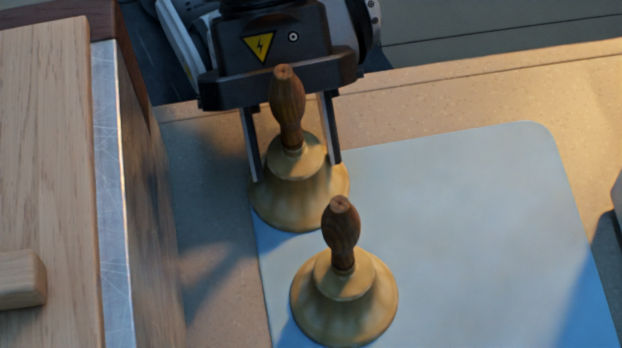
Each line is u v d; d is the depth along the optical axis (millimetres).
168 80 1584
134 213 529
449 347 687
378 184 757
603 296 701
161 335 555
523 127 777
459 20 1834
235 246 737
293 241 735
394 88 803
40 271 458
